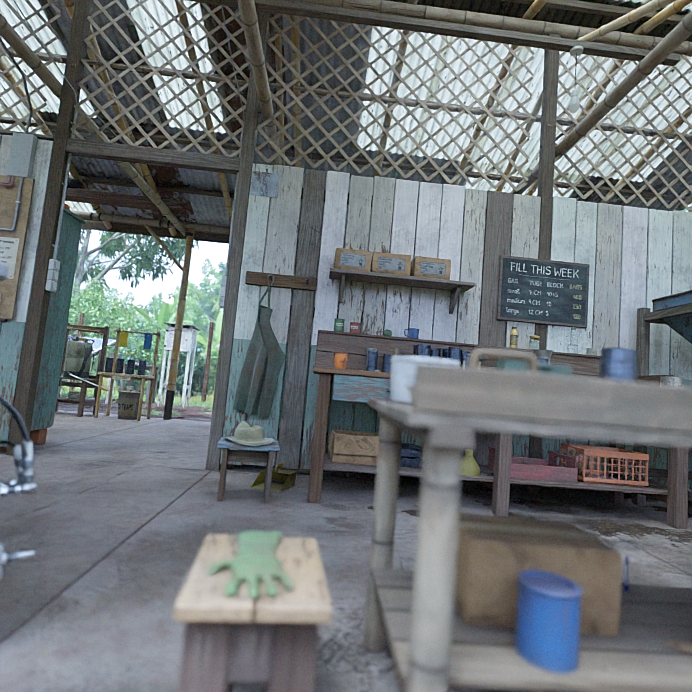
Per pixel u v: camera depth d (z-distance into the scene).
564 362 3.138
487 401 0.659
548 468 2.674
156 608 1.226
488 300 3.285
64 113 3.190
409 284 3.184
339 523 2.120
